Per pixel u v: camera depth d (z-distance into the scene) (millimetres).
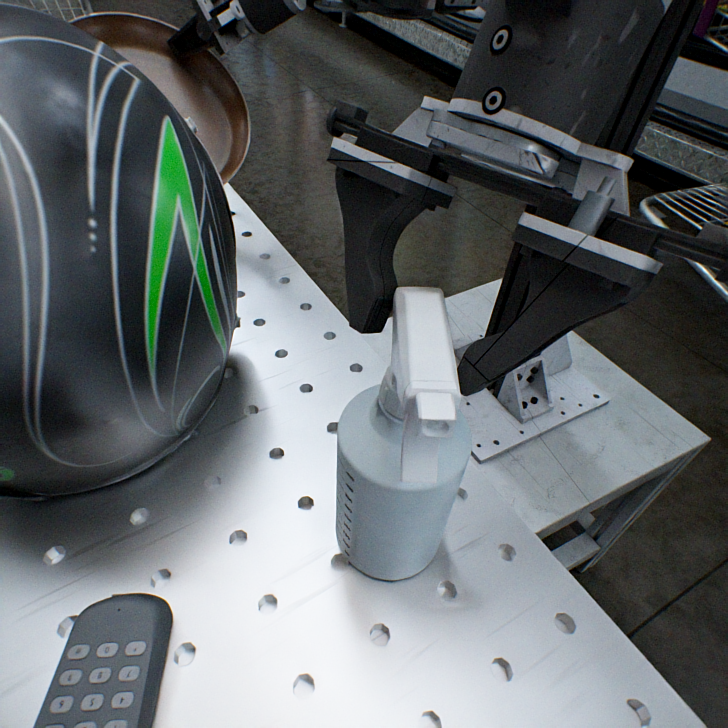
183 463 408
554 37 172
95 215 261
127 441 337
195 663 317
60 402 278
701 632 1062
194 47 580
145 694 287
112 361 283
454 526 379
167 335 304
